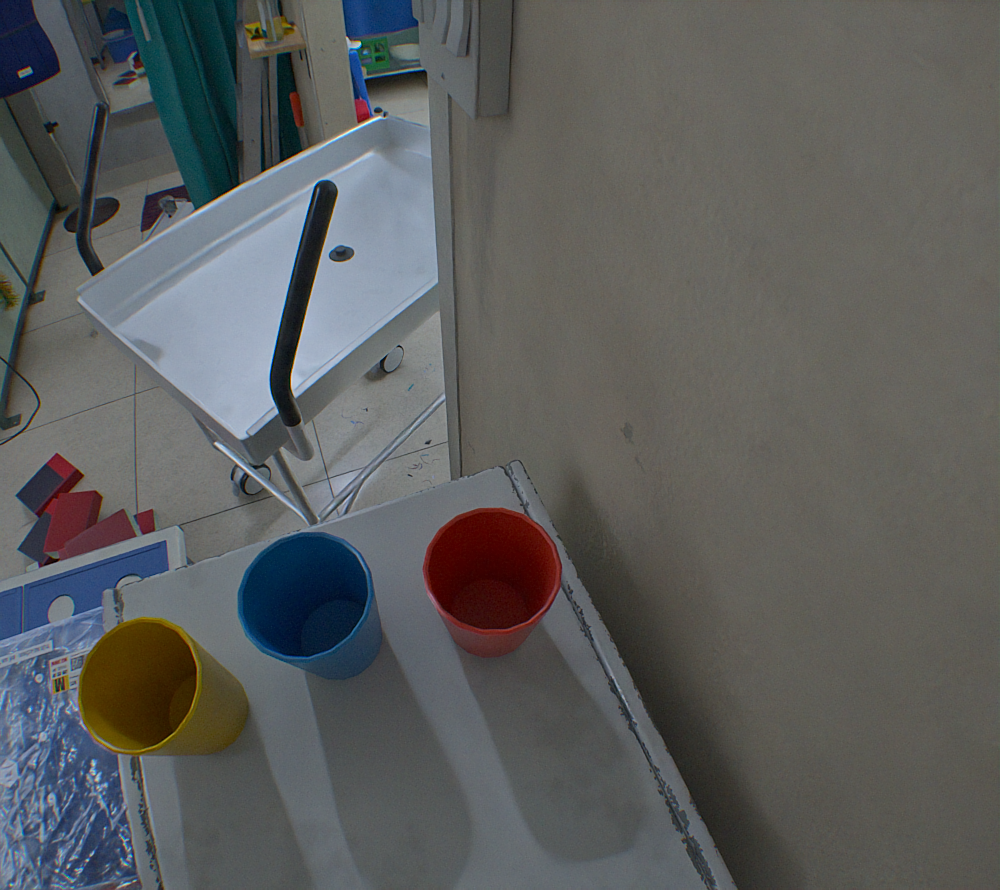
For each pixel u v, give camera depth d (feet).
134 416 5.763
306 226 2.060
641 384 0.998
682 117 0.660
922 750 0.556
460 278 1.914
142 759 0.965
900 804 0.602
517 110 1.089
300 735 1.019
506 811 0.952
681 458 0.944
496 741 1.027
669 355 0.884
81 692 0.776
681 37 0.599
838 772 0.725
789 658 0.792
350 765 0.992
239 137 6.367
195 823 0.906
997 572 0.431
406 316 3.139
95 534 4.268
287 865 0.878
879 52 0.383
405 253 3.770
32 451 5.460
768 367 0.676
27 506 4.902
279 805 0.940
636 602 1.317
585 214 0.986
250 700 1.052
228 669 1.085
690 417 0.882
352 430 5.708
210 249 3.810
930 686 0.534
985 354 0.397
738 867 1.136
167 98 5.748
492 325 1.736
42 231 7.515
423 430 5.726
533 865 0.896
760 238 0.615
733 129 0.588
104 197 8.474
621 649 1.512
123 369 6.164
